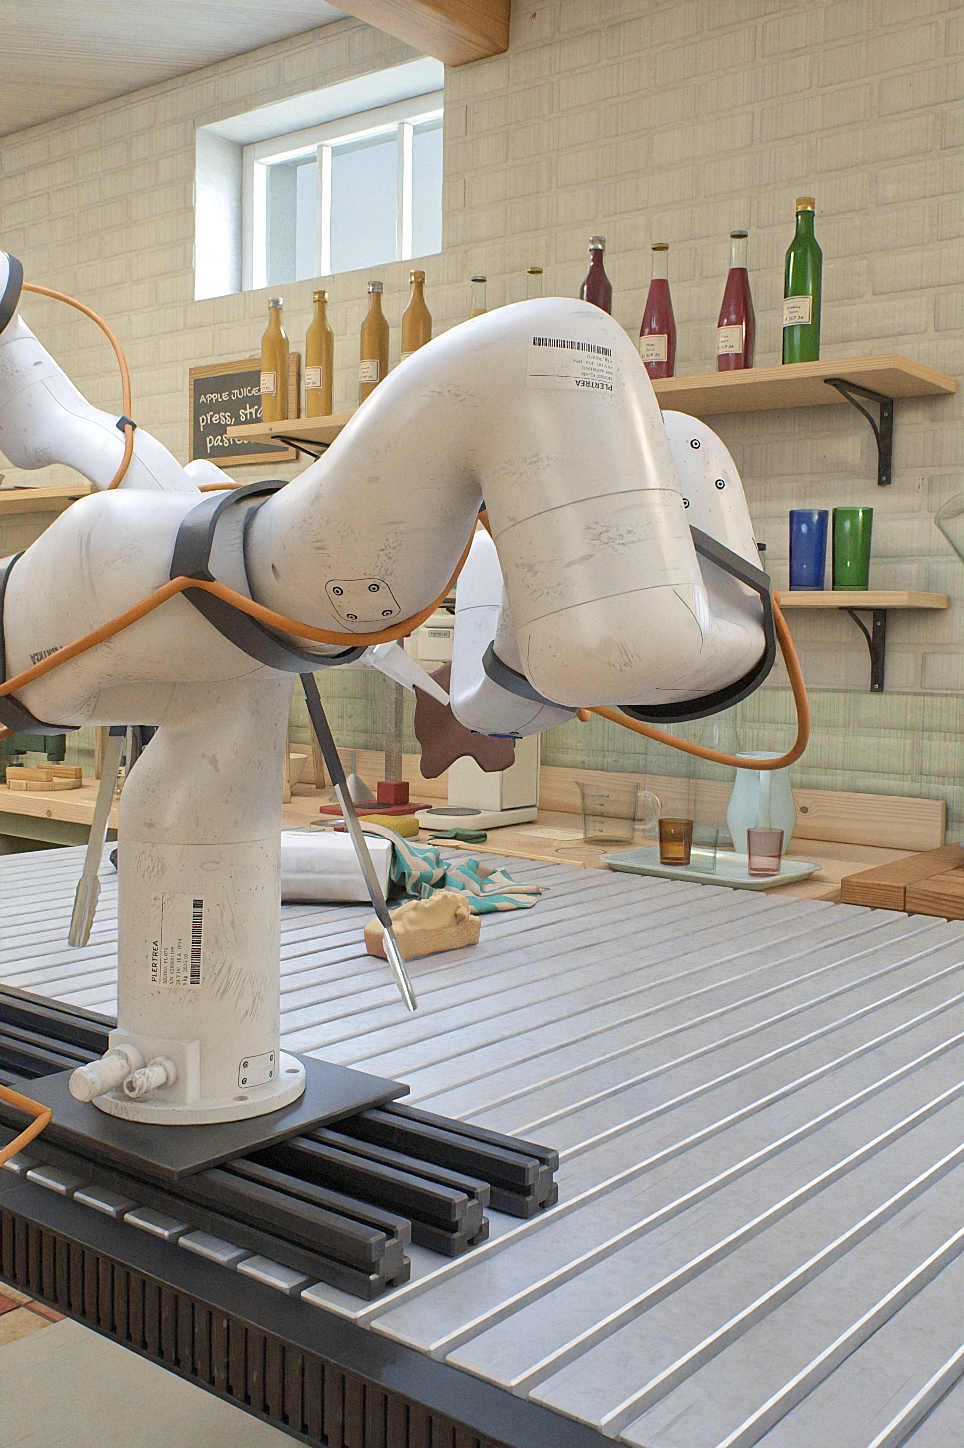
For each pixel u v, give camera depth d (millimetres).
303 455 3295
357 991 1220
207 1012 790
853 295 2458
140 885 791
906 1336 629
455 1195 702
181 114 3508
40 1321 2465
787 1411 586
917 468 2403
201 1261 698
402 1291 666
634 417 585
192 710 789
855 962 1355
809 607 2472
